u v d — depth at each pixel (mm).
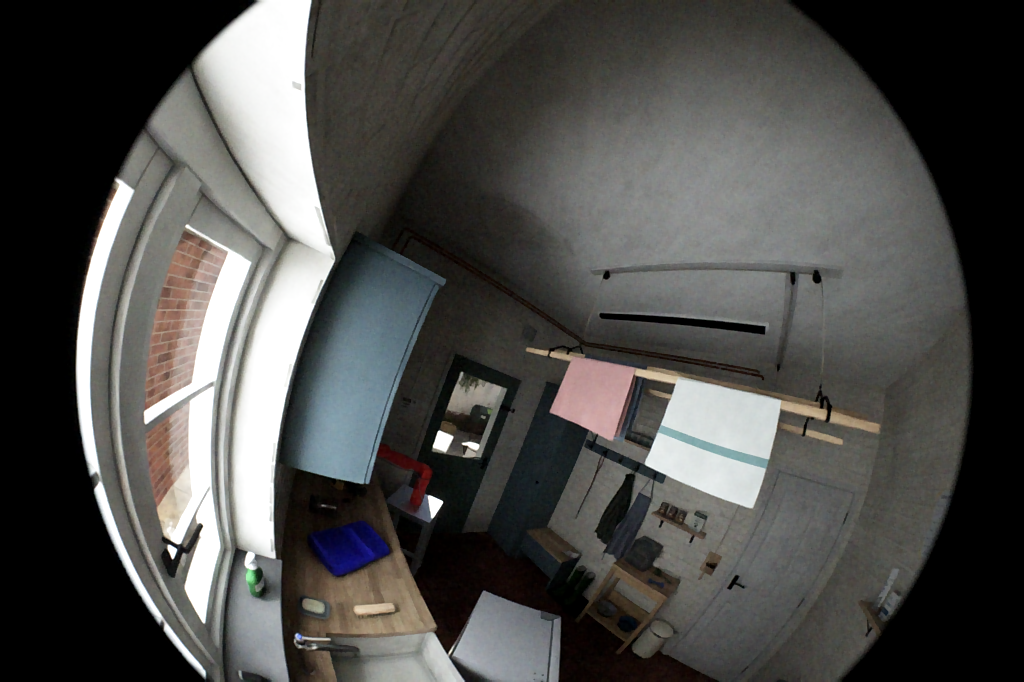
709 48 200
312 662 227
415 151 672
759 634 702
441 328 2215
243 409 400
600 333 3062
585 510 2533
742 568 1186
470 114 737
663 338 2350
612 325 2630
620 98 505
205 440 274
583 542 2377
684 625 1234
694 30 169
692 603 1318
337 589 592
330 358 613
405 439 2149
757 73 182
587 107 586
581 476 2746
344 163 216
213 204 128
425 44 124
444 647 1033
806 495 1049
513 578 2133
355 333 650
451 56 204
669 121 510
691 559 1549
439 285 794
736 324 1384
